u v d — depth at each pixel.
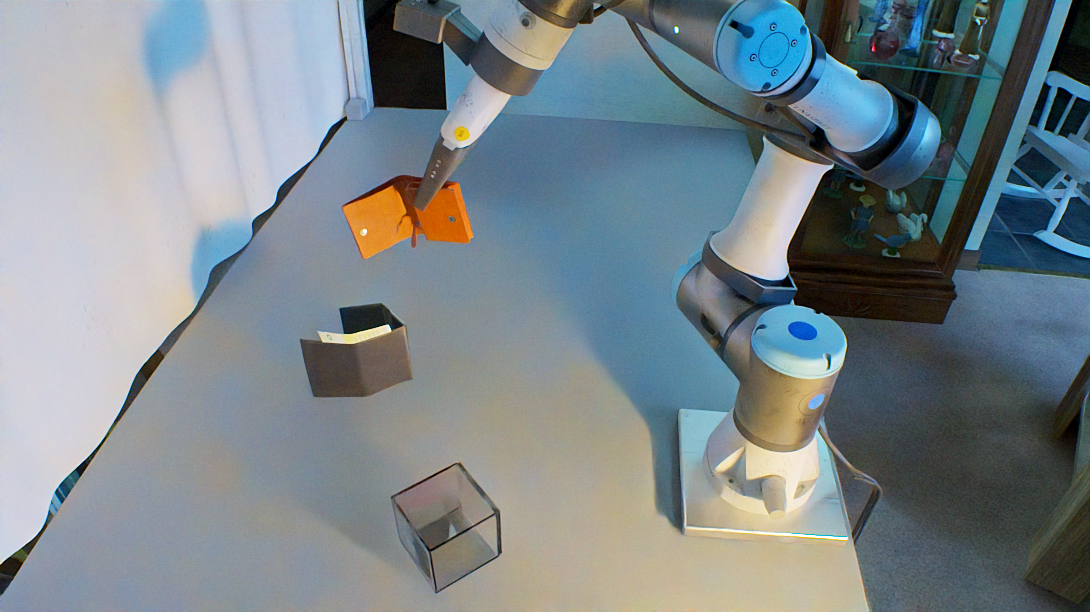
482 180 1.364
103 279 0.840
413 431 0.865
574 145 1.493
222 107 1.063
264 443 0.841
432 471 0.818
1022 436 1.809
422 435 0.860
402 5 0.559
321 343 0.853
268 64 1.230
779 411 0.693
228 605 0.673
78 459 0.797
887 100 0.558
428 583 0.705
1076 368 2.027
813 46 0.503
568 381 0.940
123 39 0.810
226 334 0.996
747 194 0.732
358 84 1.575
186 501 0.769
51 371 0.739
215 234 1.110
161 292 0.962
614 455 0.843
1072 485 1.417
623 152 1.473
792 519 0.755
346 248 1.173
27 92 0.674
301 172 2.868
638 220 1.262
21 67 0.661
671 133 1.554
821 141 0.643
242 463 0.816
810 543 0.746
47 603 0.656
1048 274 2.422
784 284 0.776
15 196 0.664
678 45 0.521
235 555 0.719
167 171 0.944
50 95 0.711
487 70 0.566
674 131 1.563
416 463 0.826
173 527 0.741
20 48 0.656
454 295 1.079
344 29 1.491
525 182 1.361
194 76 0.984
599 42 2.112
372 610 0.679
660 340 1.009
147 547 0.718
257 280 1.098
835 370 0.665
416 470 0.818
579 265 1.149
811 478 0.770
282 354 0.966
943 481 1.692
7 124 0.643
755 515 0.759
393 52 4.036
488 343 0.996
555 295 1.085
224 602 0.675
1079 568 1.363
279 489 0.789
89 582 0.680
